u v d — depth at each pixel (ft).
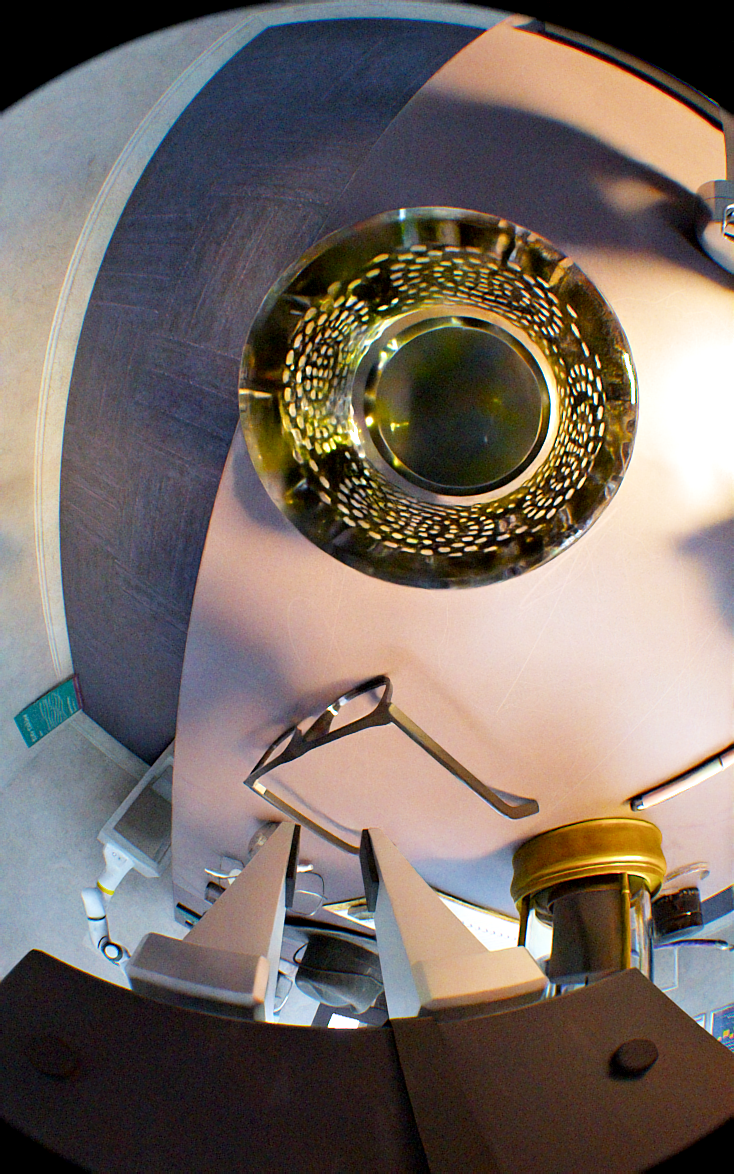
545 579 0.484
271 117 1.376
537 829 0.750
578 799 0.669
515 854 0.813
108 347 3.280
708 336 0.248
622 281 0.260
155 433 3.741
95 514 4.635
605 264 0.256
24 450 3.605
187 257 2.556
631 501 0.396
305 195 2.038
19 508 4.042
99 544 4.900
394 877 0.267
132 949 4.803
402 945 0.177
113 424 3.818
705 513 0.362
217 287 2.721
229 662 0.743
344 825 0.947
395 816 0.856
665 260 0.217
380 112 1.277
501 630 0.540
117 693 6.871
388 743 0.725
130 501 4.327
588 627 0.496
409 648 0.602
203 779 1.066
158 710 6.569
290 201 2.094
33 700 6.111
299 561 0.581
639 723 0.542
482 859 0.872
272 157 1.765
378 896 0.271
